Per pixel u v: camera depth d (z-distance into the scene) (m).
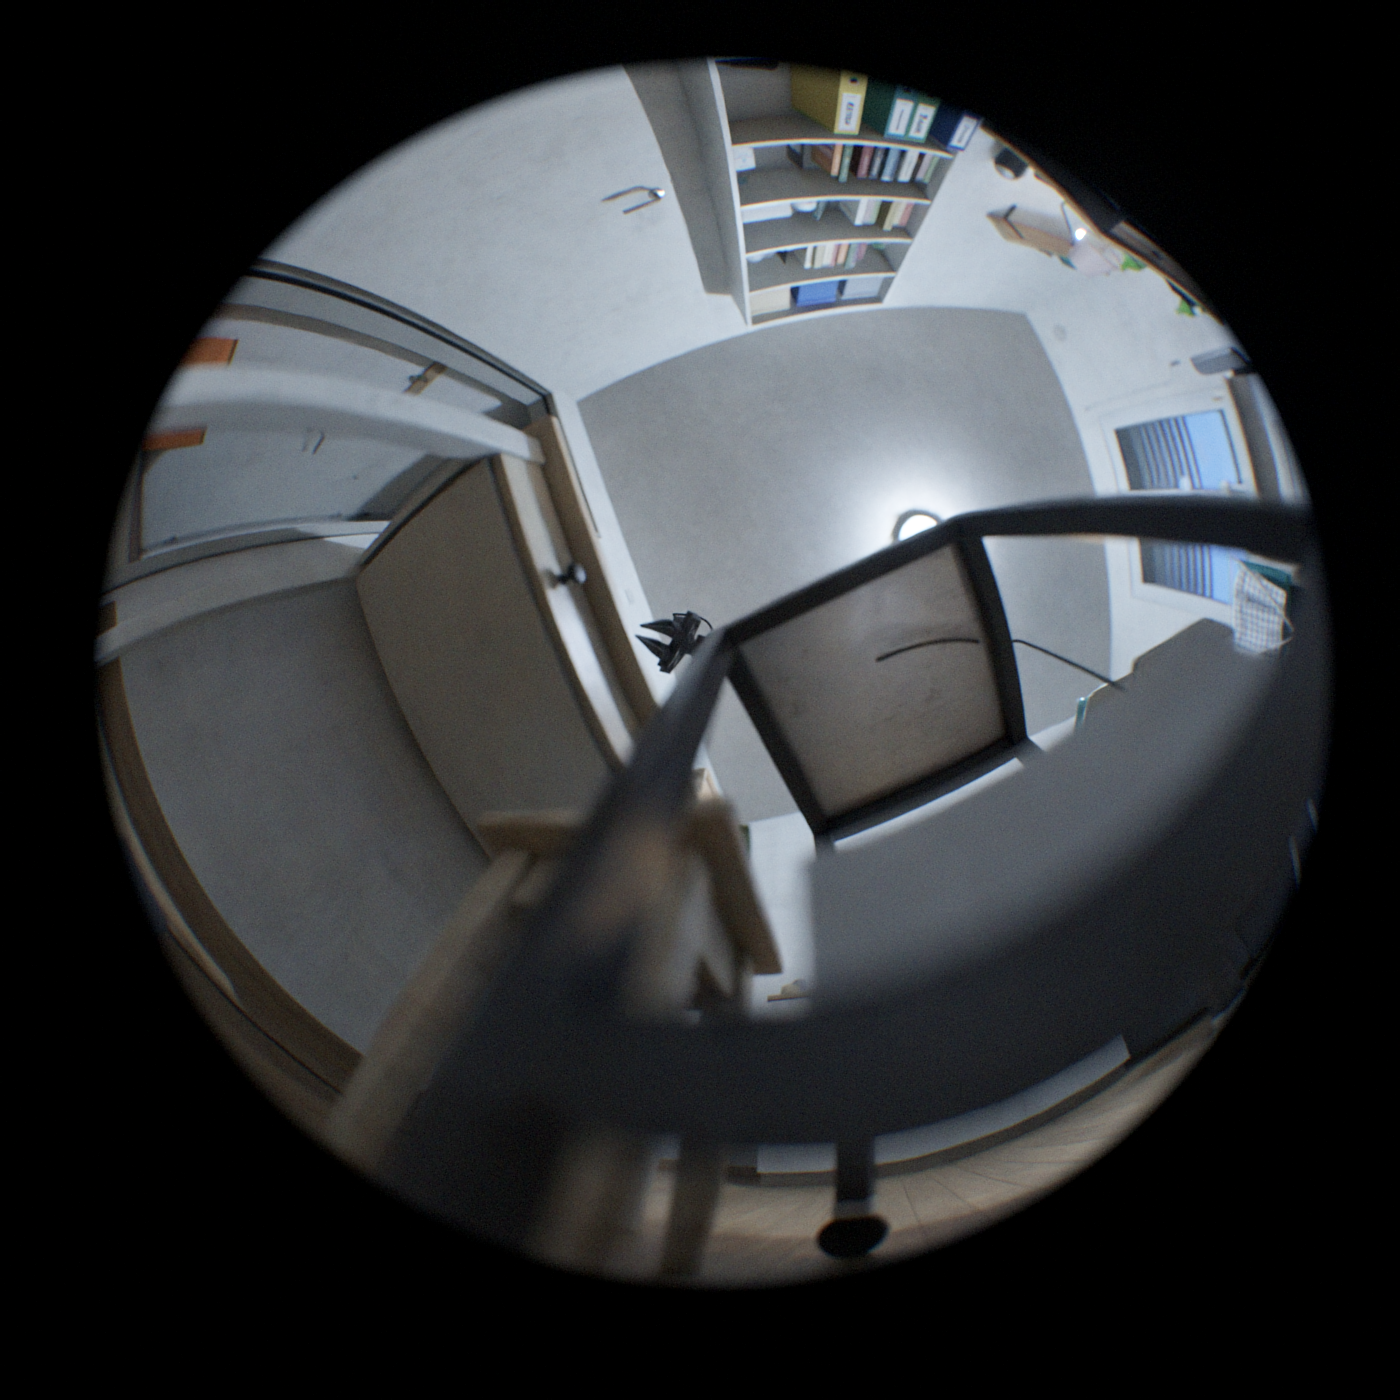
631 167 0.292
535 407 1.590
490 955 0.235
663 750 0.203
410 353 0.781
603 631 0.565
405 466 1.551
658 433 1.947
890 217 0.504
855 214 0.531
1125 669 1.751
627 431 1.958
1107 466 1.316
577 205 0.403
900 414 1.714
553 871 0.127
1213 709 0.058
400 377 0.875
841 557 2.066
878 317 1.478
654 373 1.809
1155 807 0.064
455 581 0.443
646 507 2.109
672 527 2.133
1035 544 1.811
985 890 0.097
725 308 1.362
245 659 0.254
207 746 0.156
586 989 0.080
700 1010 0.066
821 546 2.062
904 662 0.560
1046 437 1.528
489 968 0.080
